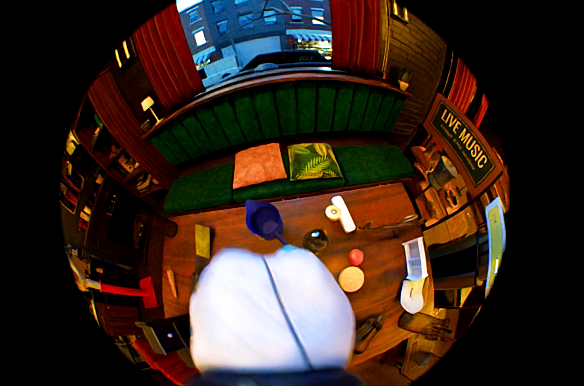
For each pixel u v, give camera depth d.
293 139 1.183
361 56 0.449
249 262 0.053
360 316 0.265
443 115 0.404
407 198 0.436
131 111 0.454
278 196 0.937
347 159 0.941
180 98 0.583
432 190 1.158
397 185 0.473
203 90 0.591
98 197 0.449
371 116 0.879
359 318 0.262
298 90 0.712
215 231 0.463
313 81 0.653
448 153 0.495
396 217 0.407
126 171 0.802
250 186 0.905
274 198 0.933
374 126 0.980
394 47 0.298
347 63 0.507
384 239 0.378
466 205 0.357
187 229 0.477
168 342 0.113
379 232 0.393
